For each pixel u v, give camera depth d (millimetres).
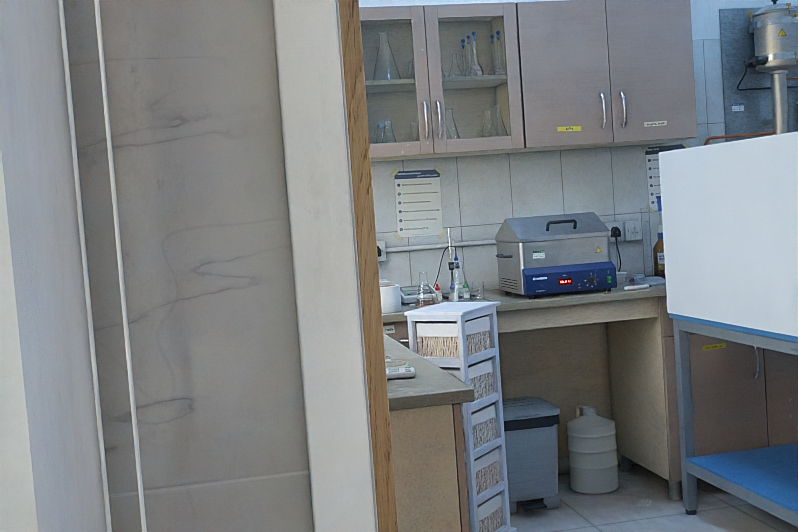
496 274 4529
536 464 4091
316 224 838
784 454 3848
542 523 3948
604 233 4065
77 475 685
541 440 4085
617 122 4269
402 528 2139
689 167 3645
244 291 840
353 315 847
